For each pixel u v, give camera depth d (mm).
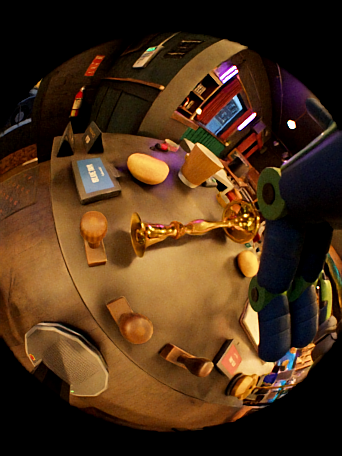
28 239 557
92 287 121
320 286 83
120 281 144
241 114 1918
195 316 175
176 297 176
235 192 2608
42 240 655
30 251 543
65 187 147
